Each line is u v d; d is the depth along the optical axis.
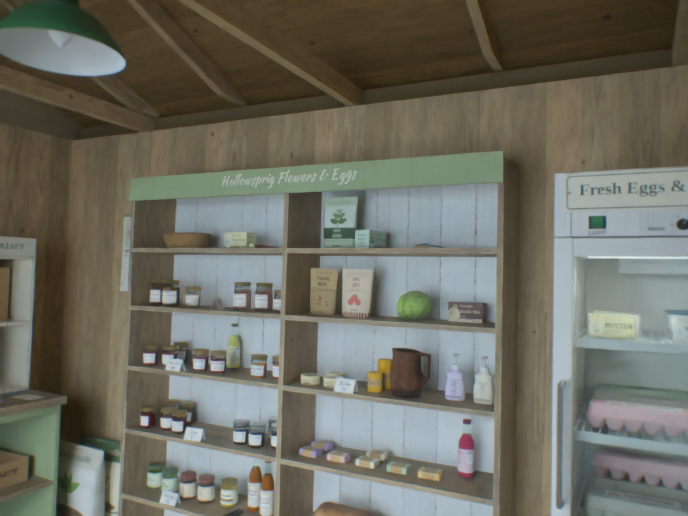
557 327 1.595
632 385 2.001
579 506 1.862
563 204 1.604
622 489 1.773
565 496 1.564
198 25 2.525
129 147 3.294
